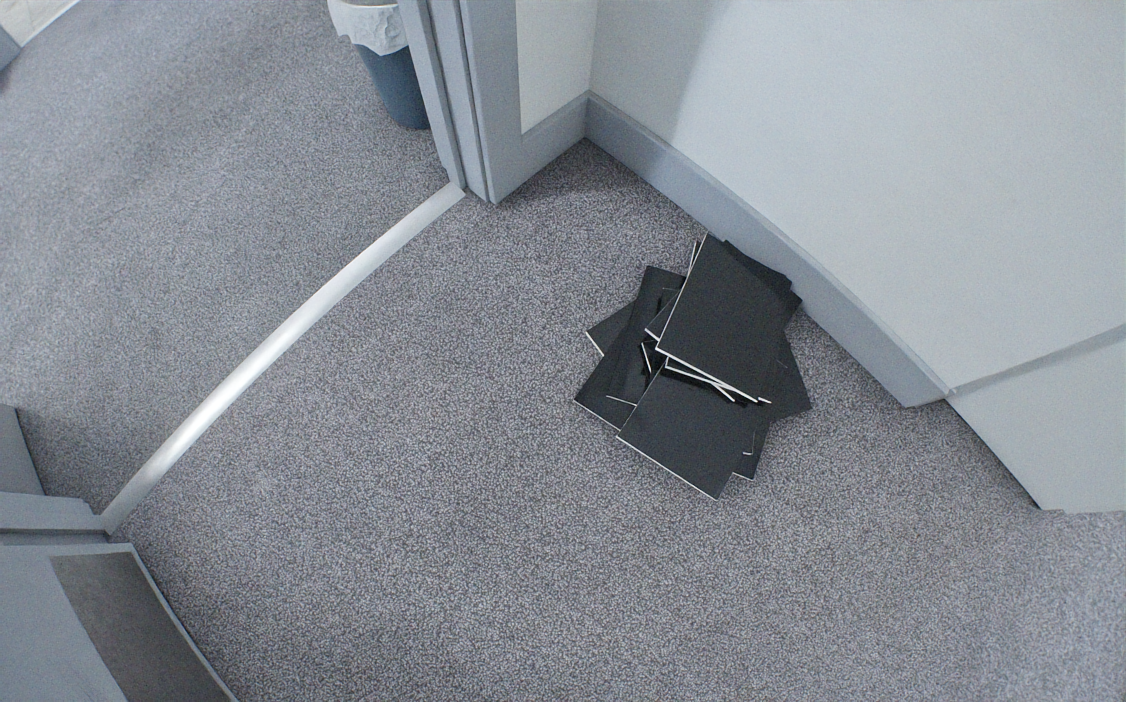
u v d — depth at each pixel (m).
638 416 0.578
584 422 0.623
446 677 0.512
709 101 0.548
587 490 0.595
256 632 0.514
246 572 0.539
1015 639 0.515
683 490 0.598
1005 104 0.284
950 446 0.621
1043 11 0.210
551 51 0.559
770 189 0.583
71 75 0.877
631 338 0.644
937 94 0.329
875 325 0.582
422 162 0.752
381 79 0.661
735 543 0.576
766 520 0.586
